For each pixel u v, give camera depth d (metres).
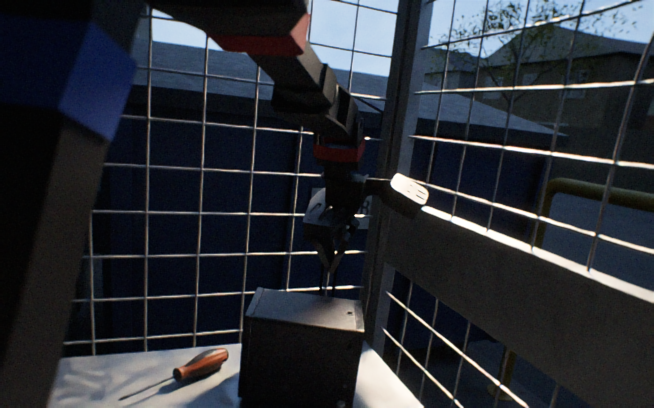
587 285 0.332
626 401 0.305
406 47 0.589
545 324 0.368
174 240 1.427
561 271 0.355
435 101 2.073
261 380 0.474
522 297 0.393
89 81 0.137
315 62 0.338
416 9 0.567
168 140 1.322
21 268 0.129
